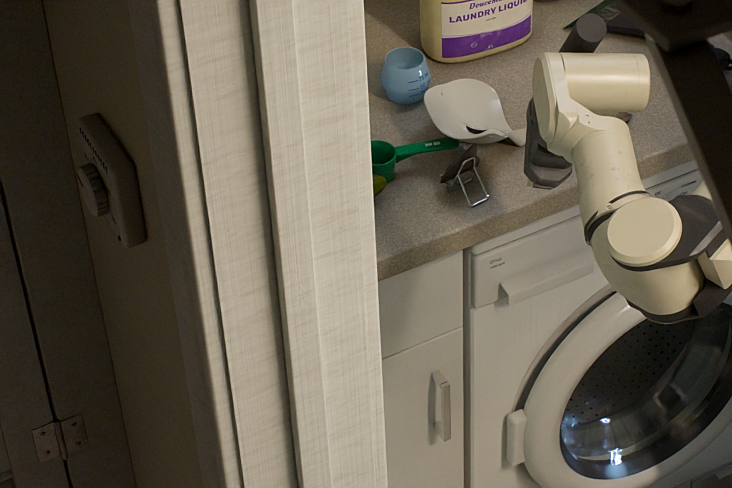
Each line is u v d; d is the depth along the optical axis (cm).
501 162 233.7
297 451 145.3
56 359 178.9
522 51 252.6
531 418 253.3
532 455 257.6
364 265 137.8
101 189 144.8
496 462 261.2
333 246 134.3
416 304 231.6
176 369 154.8
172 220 129.5
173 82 118.3
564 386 249.9
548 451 257.3
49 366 179.0
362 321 140.9
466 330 242.1
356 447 150.0
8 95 157.2
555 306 245.9
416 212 226.7
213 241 128.0
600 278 247.0
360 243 135.5
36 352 177.6
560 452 260.1
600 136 184.5
